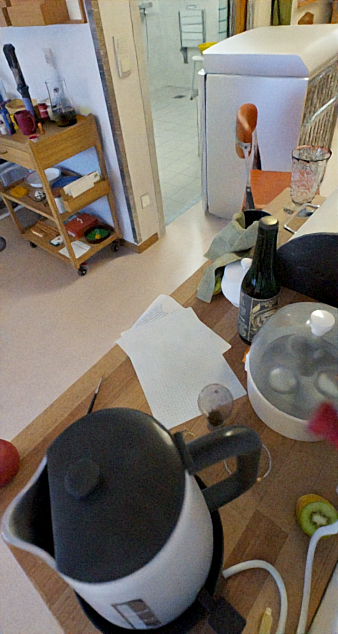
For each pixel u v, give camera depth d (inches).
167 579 9.85
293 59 61.65
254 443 11.03
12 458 17.66
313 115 73.61
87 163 80.46
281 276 25.92
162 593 10.25
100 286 81.07
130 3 58.65
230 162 81.84
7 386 63.91
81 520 8.94
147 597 9.83
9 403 61.27
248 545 15.29
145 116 71.35
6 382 64.58
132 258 87.37
